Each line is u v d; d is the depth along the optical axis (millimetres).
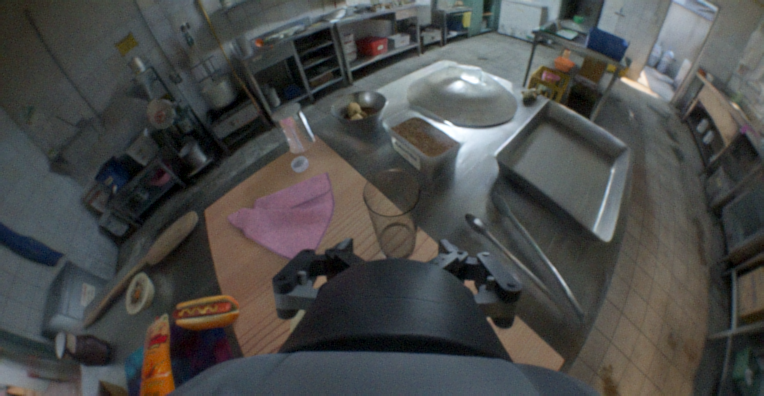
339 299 53
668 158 1020
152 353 212
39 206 621
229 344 266
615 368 450
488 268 113
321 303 56
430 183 409
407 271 64
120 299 324
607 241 218
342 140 537
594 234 233
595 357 537
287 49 1788
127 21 938
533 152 411
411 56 2960
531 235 304
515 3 2813
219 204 470
